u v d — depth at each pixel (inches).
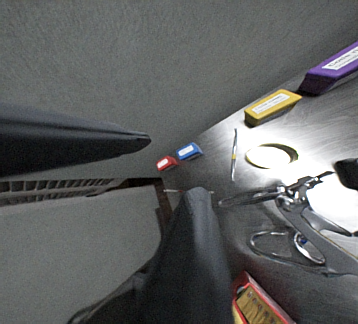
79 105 5.62
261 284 5.40
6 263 19.63
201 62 5.30
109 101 5.86
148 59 4.62
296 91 6.65
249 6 3.98
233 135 8.50
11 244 21.13
